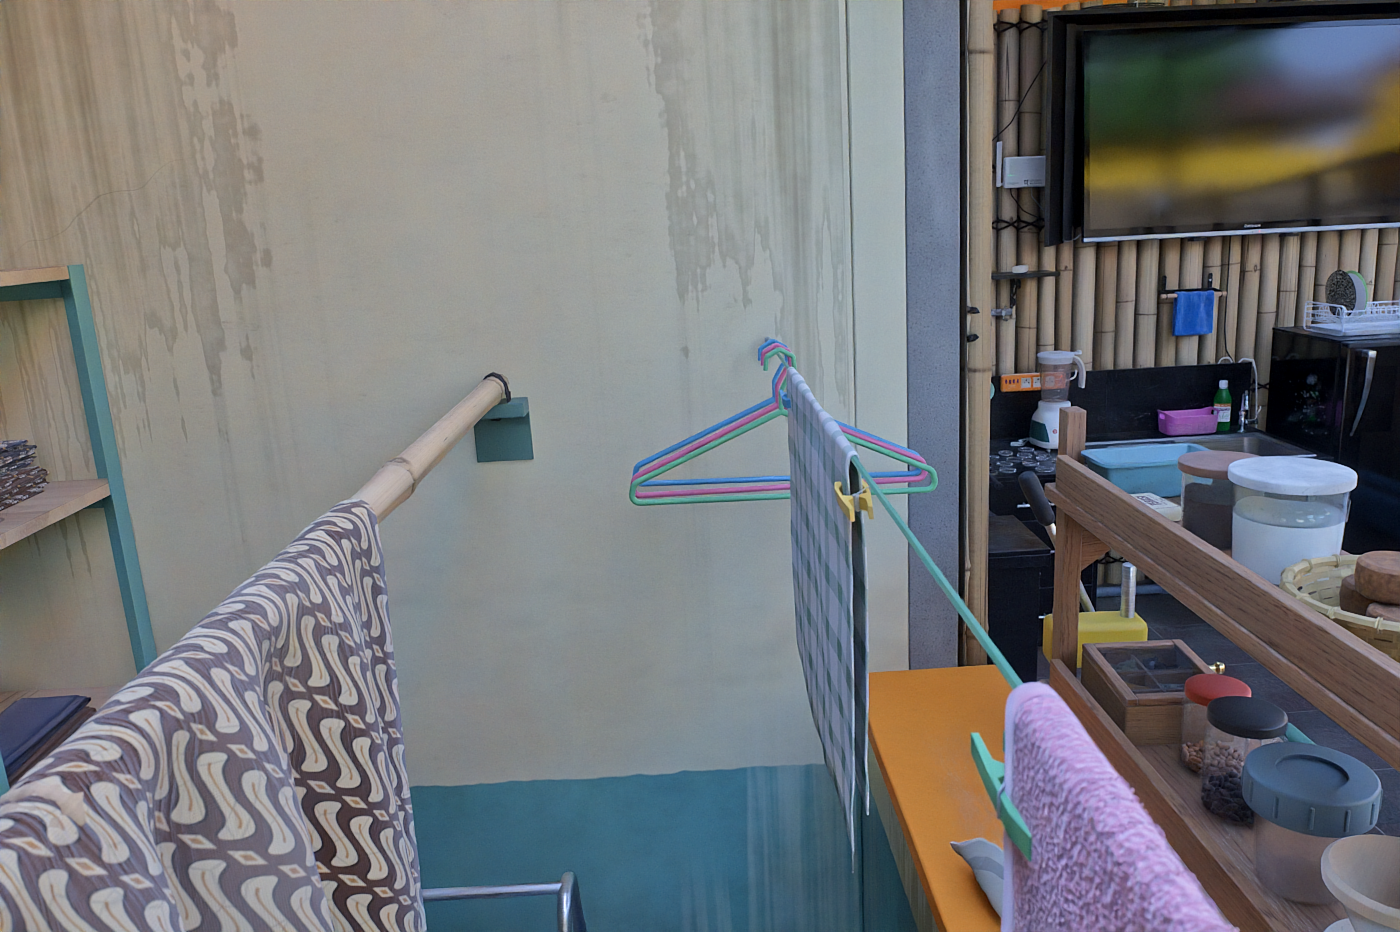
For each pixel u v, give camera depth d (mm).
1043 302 4489
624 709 1563
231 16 1322
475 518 1488
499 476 1474
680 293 1418
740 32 1340
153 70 1335
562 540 1498
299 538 697
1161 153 4184
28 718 1356
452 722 1563
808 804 1608
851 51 1348
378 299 1411
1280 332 4361
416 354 1430
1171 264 4453
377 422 1452
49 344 1416
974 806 1193
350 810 683
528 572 1508
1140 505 1075
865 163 1382
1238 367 4530
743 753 1584
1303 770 946
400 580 1507
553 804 1599
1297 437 4282
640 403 1453
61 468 1458
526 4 1327
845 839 1624
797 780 1597
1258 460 998
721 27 1338
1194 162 4193
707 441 1332
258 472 1465
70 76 1334
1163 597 4680
